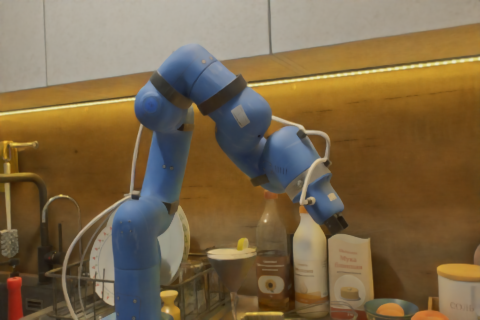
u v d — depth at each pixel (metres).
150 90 0.746
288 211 1.166
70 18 1.078
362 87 1.081
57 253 1.385
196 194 1.281
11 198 1.603
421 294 1.036
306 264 1.038
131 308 0.753
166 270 1.152
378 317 0.897
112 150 1.406
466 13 0.724
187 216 1.296
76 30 1.071
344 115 1.100
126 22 1.009
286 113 1.163
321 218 0.683
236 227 1.230
